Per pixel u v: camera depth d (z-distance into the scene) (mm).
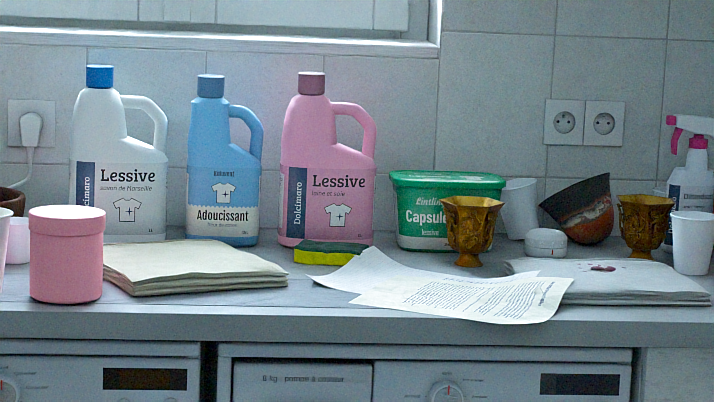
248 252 2762
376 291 2516
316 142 2770
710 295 2530
